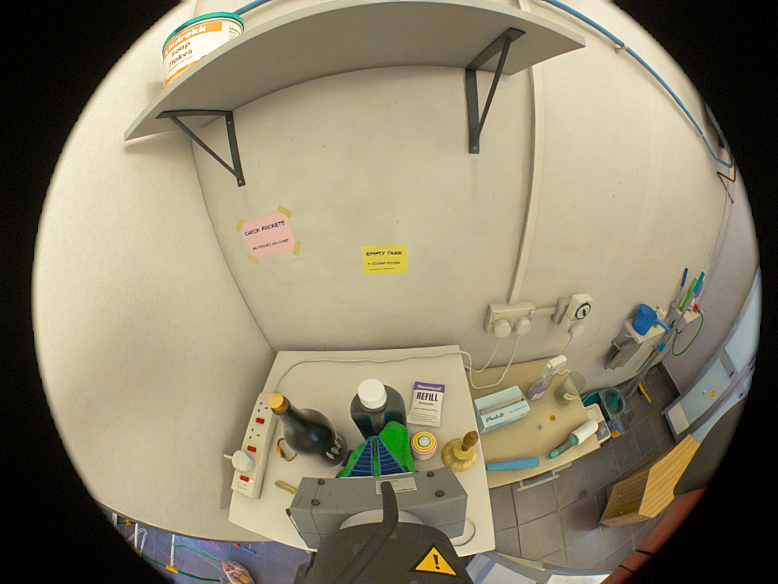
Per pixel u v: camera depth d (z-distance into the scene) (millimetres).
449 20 112
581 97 250
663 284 563
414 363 621
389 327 667
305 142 362
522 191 422
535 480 893
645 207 381
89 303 106
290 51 149
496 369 779
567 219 451
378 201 448
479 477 349
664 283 559
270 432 433
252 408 556
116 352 159
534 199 416
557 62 209
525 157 374
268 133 338
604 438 609
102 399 99
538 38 103
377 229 487
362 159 393
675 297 617
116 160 111
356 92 306
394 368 613
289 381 586
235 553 454
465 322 659
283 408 280
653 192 341
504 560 337
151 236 253
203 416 352
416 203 451
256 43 101
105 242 137
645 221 410
